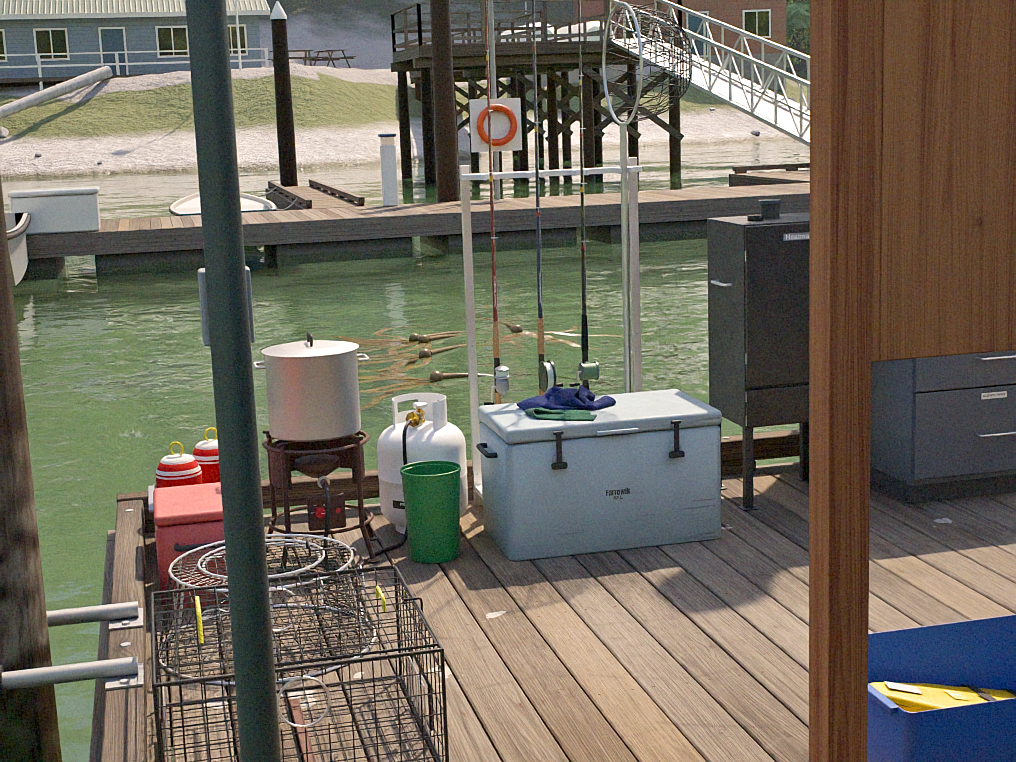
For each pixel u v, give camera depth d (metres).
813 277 2.502
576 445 4.710
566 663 3.860
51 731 3.650
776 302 5.089
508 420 4.784
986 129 2.476
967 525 4.942
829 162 2.411
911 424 5.118
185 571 4.361
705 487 4.844
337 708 3.626
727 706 3.551
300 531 5.170
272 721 2.372
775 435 5.759
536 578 4.559
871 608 4.185
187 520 4.336
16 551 3.504
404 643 4.050
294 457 4.960
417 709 3.505
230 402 2.261
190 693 3.754
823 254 2.458
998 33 2.451
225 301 2.232
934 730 2.777
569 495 4.734
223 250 2.218
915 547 4.726
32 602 3.563
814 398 2.537
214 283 2.230
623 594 4.383
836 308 2.456
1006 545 4.711
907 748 2.781
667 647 3.947
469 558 4.785
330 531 4.712
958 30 2.432
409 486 4.711
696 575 4.530
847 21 2.372
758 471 5.755
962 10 2.428
